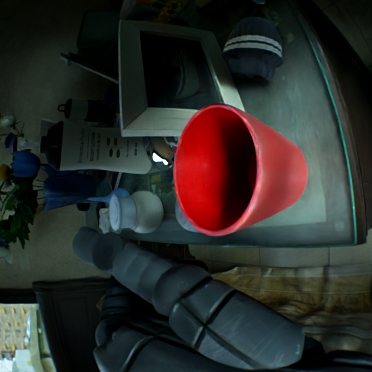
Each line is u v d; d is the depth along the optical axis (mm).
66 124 411
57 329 1268
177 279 61
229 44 237
